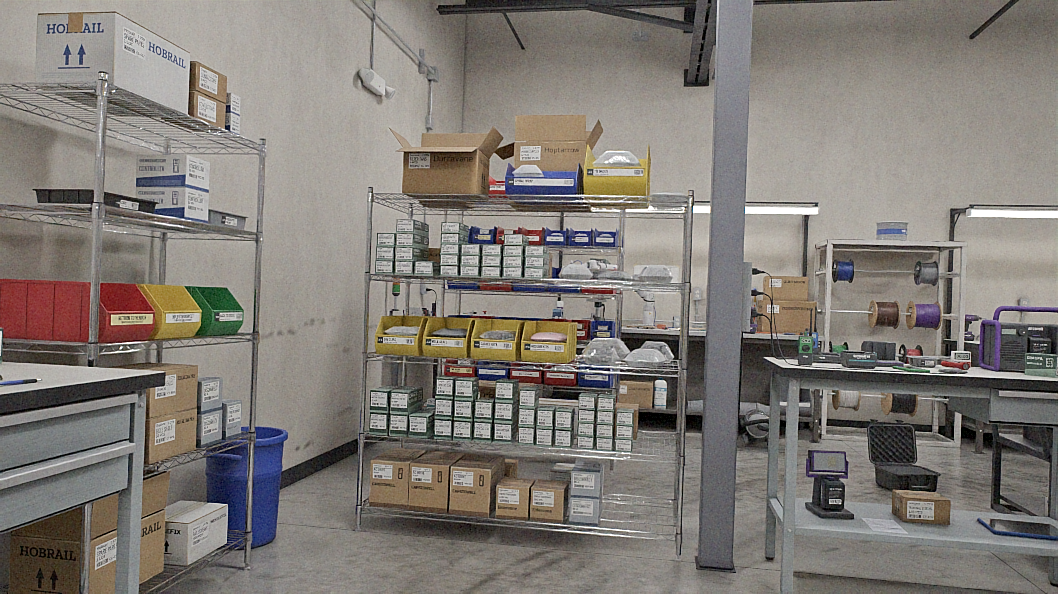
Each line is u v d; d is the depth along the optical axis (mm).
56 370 1877
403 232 3480
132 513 1890
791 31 7107
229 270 3620
